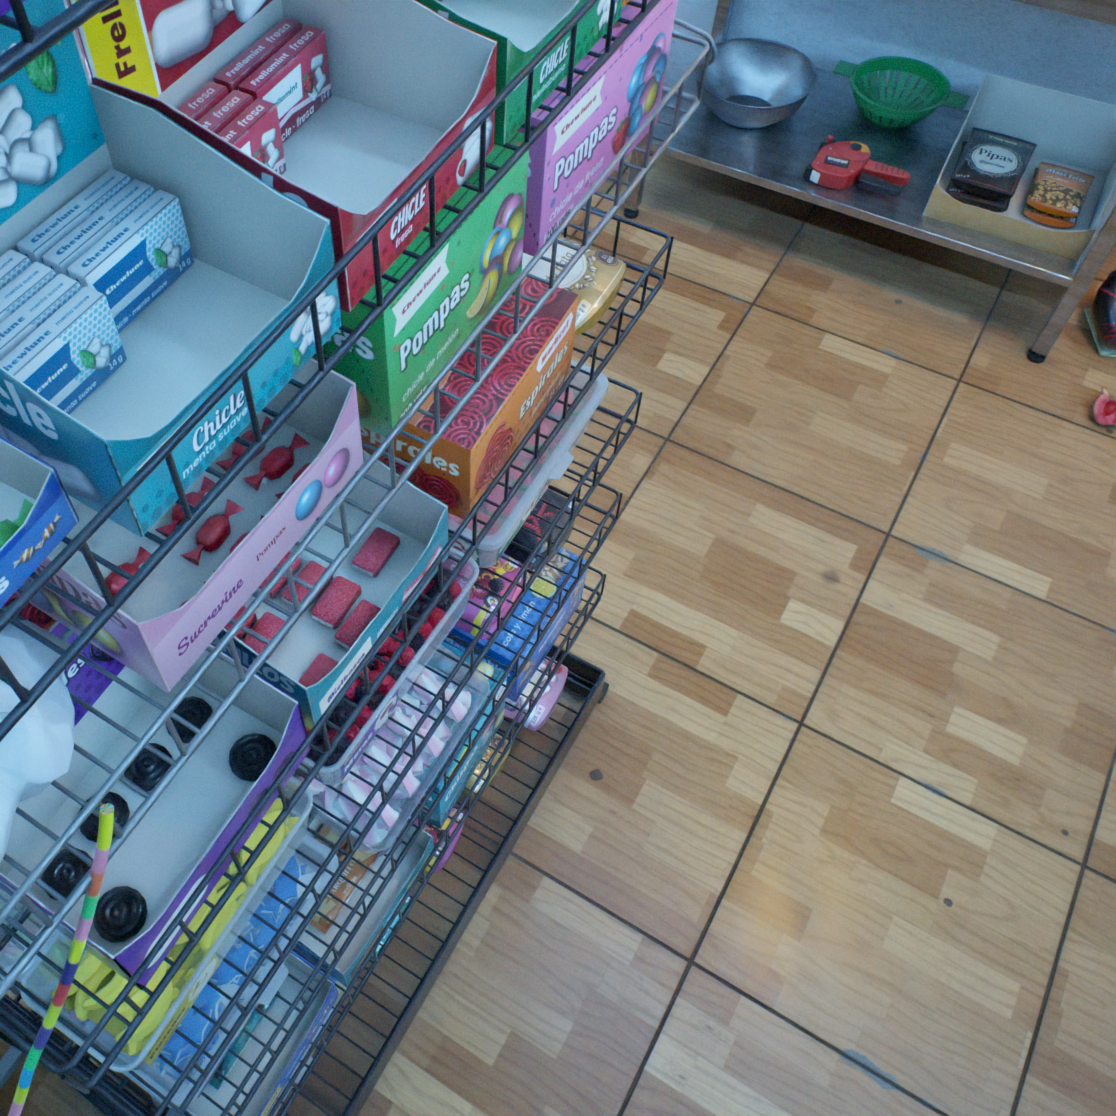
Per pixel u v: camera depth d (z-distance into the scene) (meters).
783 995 1.621
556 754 1.753
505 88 0.618
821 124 2.473
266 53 0.655
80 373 0.546
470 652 1.095
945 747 1.833
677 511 2.140
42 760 0.567
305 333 0.557
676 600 2.023
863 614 1.987
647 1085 1.560
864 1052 1.571
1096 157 2.309
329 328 0.576
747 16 2.638
